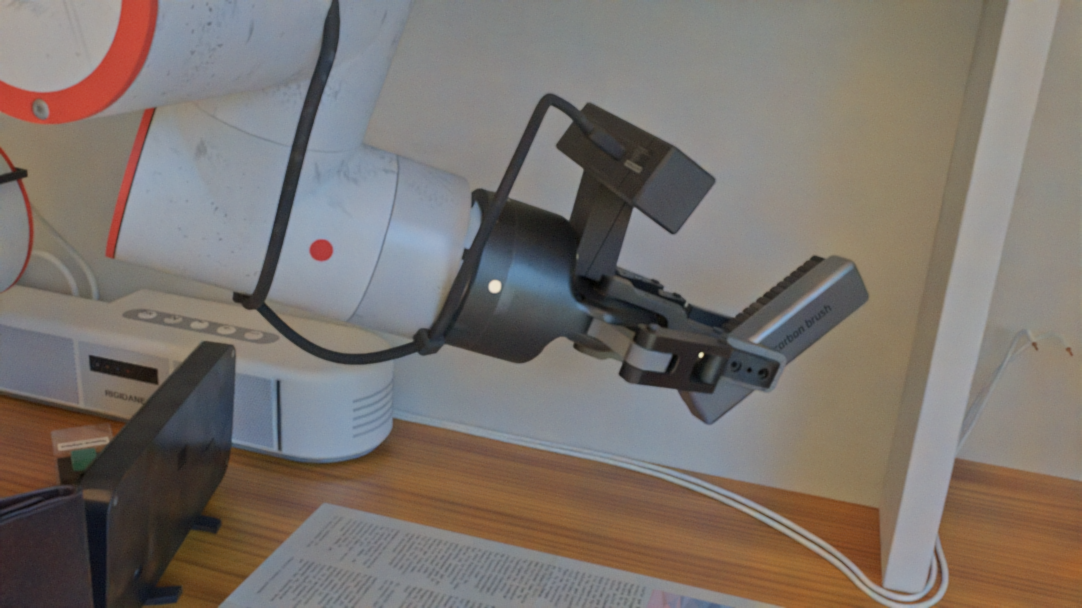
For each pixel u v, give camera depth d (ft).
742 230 2.031
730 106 1.964
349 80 1.253
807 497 2.150
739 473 2.197
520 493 2.083
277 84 1.156
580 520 1.999
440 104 2.135
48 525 1.285
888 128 1.893
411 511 1.988
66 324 2.197
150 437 1.549
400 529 1.922
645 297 1.550
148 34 0.830
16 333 2.224
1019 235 2.189
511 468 2.181
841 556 1.923
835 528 2.038
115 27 0.834
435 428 2.337
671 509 2.064
